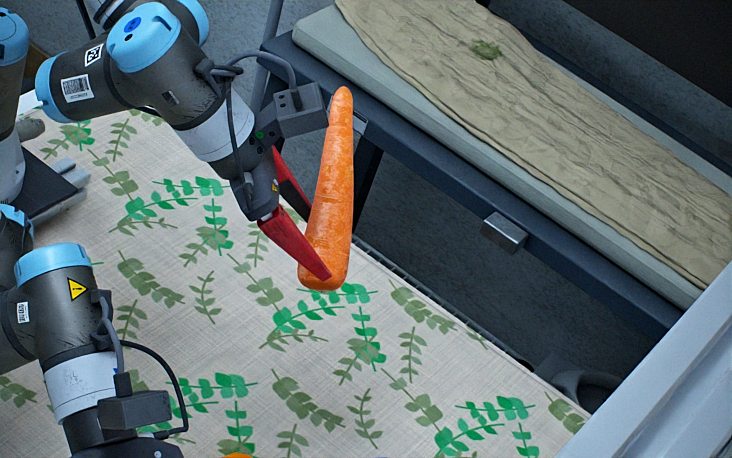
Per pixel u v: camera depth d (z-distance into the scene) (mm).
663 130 2286
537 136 2060
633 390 475
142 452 1124
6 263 1216
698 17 1979
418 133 2081
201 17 1328
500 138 2033
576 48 2401
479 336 1692
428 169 2047
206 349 1551
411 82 2089
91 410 1109
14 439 1385
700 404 481
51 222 1632
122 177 1726
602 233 1961
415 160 2054
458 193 2031
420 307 1701
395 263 2849
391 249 2840
